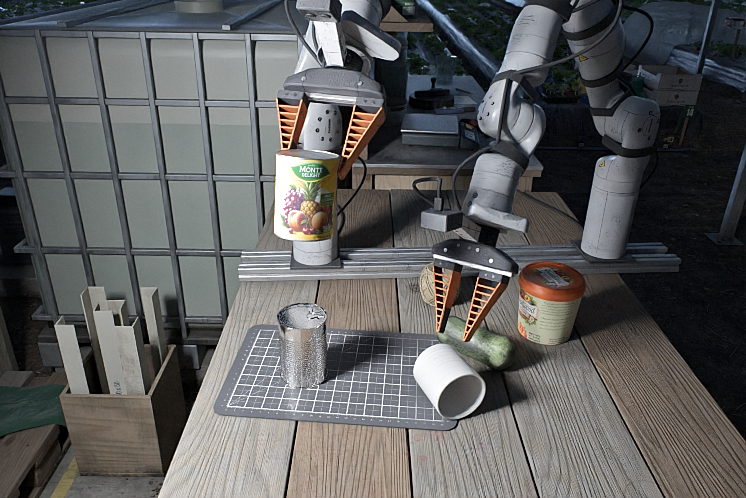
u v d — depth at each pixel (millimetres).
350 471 803
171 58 1676
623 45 1067
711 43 7834
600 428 883
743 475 807
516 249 1338
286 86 815
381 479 791
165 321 2028
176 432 1914
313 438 856
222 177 1806
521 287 1056
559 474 804
